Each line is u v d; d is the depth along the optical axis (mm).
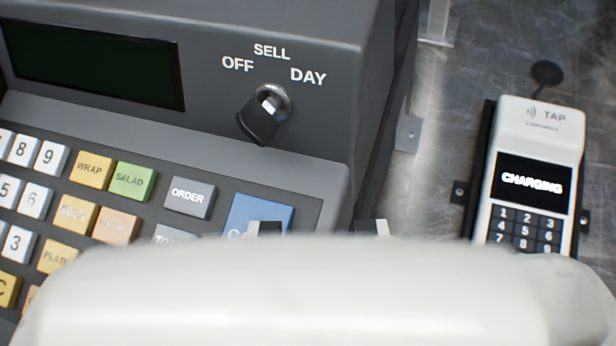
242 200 299
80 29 307
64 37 315
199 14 283
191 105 315
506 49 544
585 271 169
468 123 503
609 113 492
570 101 503
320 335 56
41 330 59
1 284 309
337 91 277
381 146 388
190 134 326
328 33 265
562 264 177
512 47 544
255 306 57
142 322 57
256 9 278
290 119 298
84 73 327
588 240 432
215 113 313
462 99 517
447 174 478
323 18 269
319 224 295
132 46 301
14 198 327
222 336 56
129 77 316
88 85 332
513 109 445
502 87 520
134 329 57
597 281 163
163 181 319
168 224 309
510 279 60
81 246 314
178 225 308
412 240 68
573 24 553
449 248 66
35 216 319
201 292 59
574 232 415
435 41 553
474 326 56
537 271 175
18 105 358
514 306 57
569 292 162
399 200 471
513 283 60
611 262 419
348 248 65
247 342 56
